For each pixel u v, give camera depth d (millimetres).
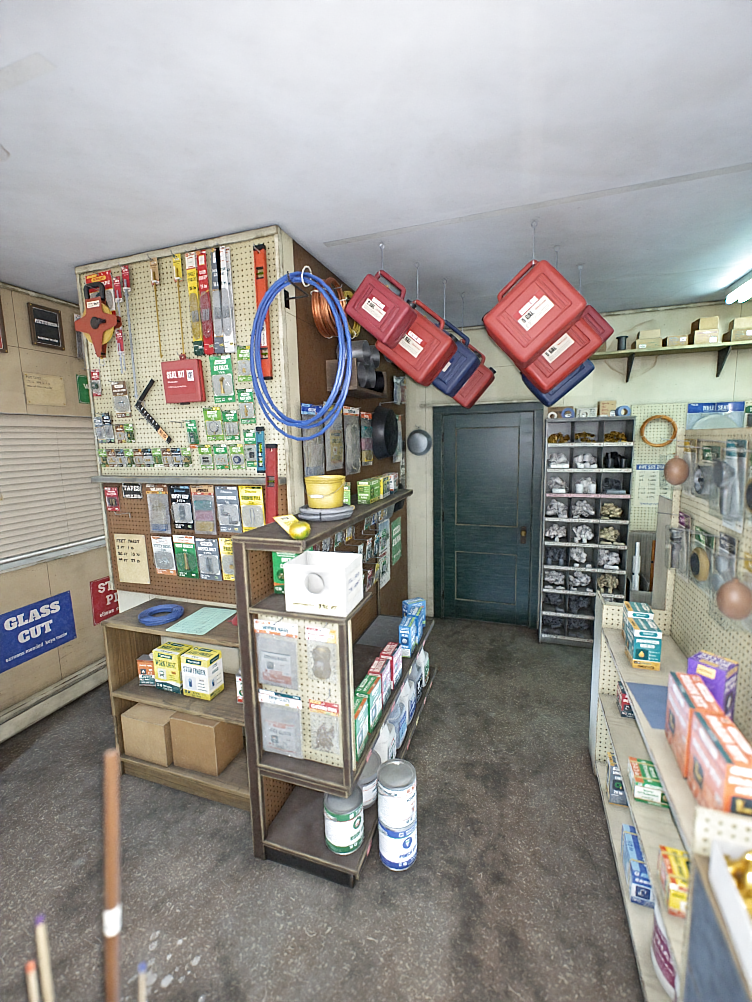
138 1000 1406
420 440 4079
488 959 1495
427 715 2816
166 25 1019
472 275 2641
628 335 3483
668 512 2053
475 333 3860
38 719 2792
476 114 1322
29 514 2911
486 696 3008
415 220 1958
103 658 3260
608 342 3535
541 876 1772
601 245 2260
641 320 3440
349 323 2806
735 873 877
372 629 3042
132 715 2313
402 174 1614
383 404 3515
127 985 1445
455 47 1093
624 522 3408
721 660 1362
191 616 2271
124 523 2533
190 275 2129
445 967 1475
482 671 3329
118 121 1318
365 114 1312
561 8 999
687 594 1875
